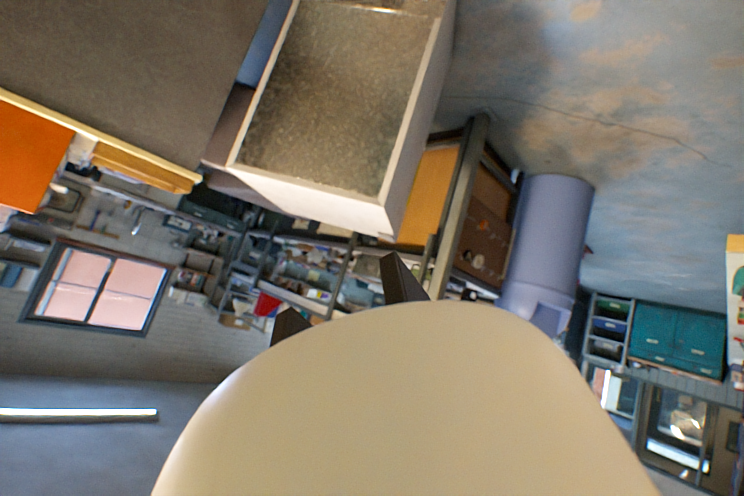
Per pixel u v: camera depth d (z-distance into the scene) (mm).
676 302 4396
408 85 967
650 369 4787
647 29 1110
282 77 1034
